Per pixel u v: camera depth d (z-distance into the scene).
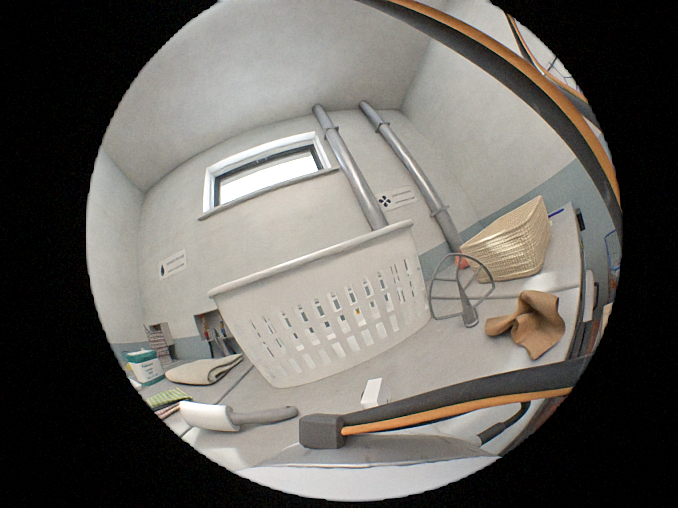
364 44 0.690
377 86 1.169
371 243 0.346
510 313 0.174
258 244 0.836
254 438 0.061
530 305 0.126
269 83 0.786
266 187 0.921
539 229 0.219
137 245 0.549
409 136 1.371
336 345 0.420
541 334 0.078
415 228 1.037
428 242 1.021
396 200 1.077
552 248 0.205
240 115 0.914
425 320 0.341
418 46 0.720
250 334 0.243
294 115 1.199
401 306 0.331
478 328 0.204
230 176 1.094
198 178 0.880
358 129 1.273
